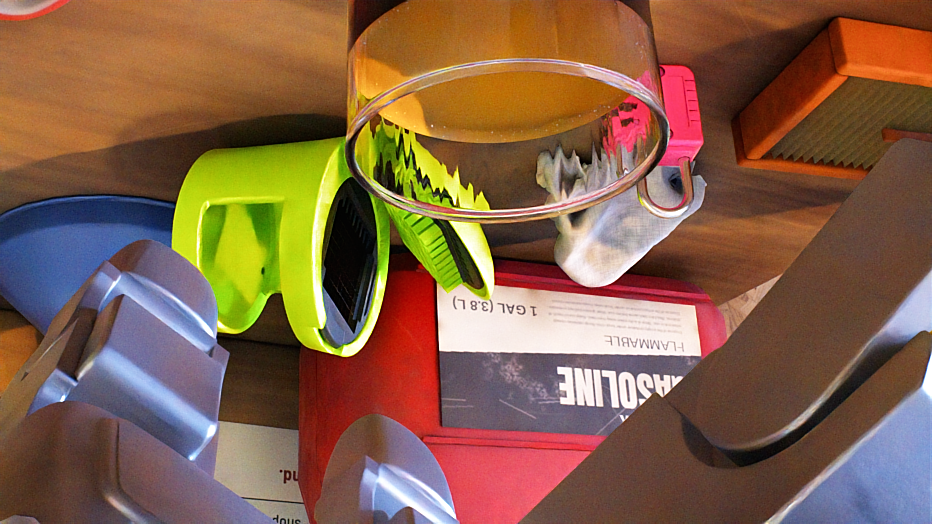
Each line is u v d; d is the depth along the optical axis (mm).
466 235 444
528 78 236
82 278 540
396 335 561
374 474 210
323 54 440
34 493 110
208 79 452
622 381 589
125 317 167
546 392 570
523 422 560
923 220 81
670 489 83
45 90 453
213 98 464
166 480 121
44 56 432
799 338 83
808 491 72
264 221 518
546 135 255
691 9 426
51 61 435
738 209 583
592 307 599
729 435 82
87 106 465
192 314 201
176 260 214
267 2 409
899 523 74
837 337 80
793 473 74
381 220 510
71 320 177
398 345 559
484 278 457
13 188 525
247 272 503
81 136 486
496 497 550
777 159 493
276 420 707
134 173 518
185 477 125
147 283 198
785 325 85
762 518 74
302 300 445
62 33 419
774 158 492
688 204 441
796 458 75
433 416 546
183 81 452
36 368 170
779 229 608
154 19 415
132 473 117
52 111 467
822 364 79
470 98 242
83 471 114
